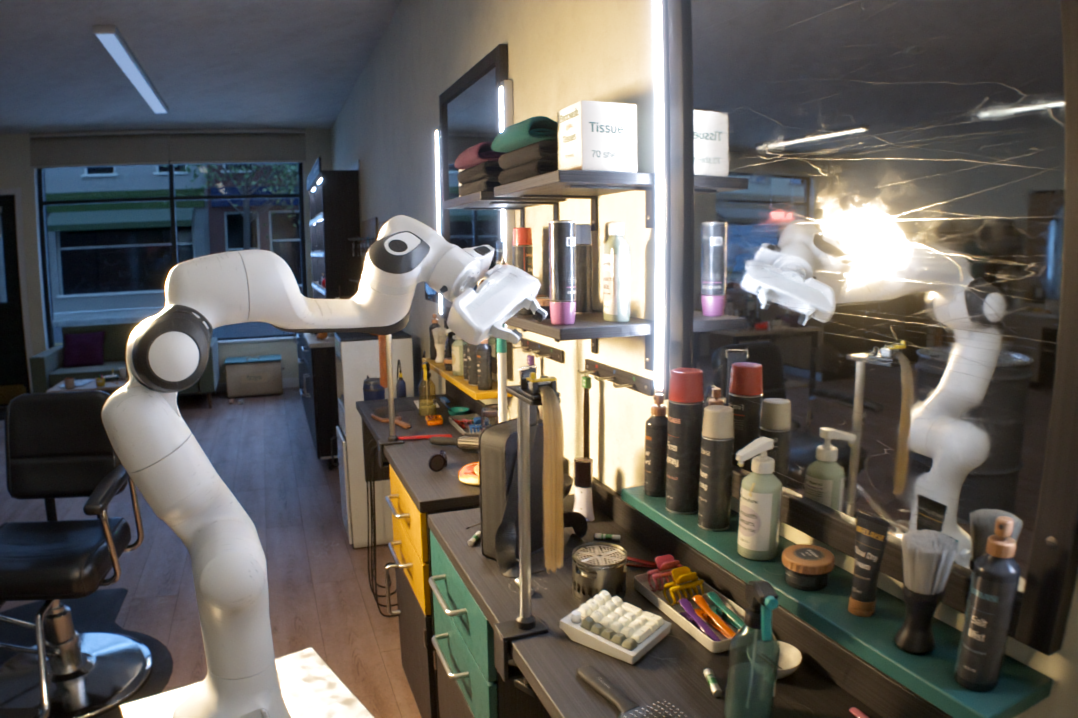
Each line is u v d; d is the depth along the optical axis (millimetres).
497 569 1314
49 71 4216
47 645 2077
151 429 931
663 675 955
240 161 6952
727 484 1055
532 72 1877
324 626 2631
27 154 6243
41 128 6059
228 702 1012
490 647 1201
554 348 1837
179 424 973
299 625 2633
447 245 1215
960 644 632
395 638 2554
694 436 1120
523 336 2072
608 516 1562
